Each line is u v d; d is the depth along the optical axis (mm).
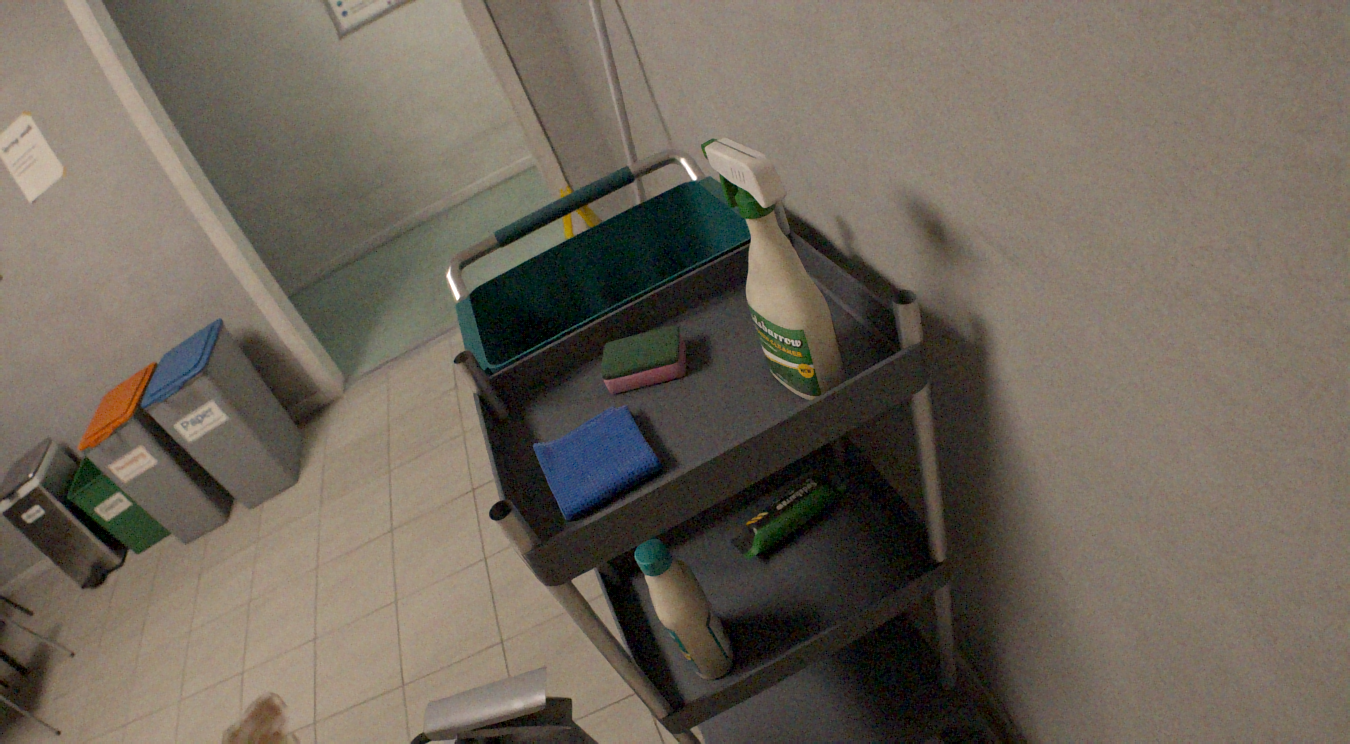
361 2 3404
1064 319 561
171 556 2608
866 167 789
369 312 3544
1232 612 470
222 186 3681
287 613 2137
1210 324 393
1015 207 555
